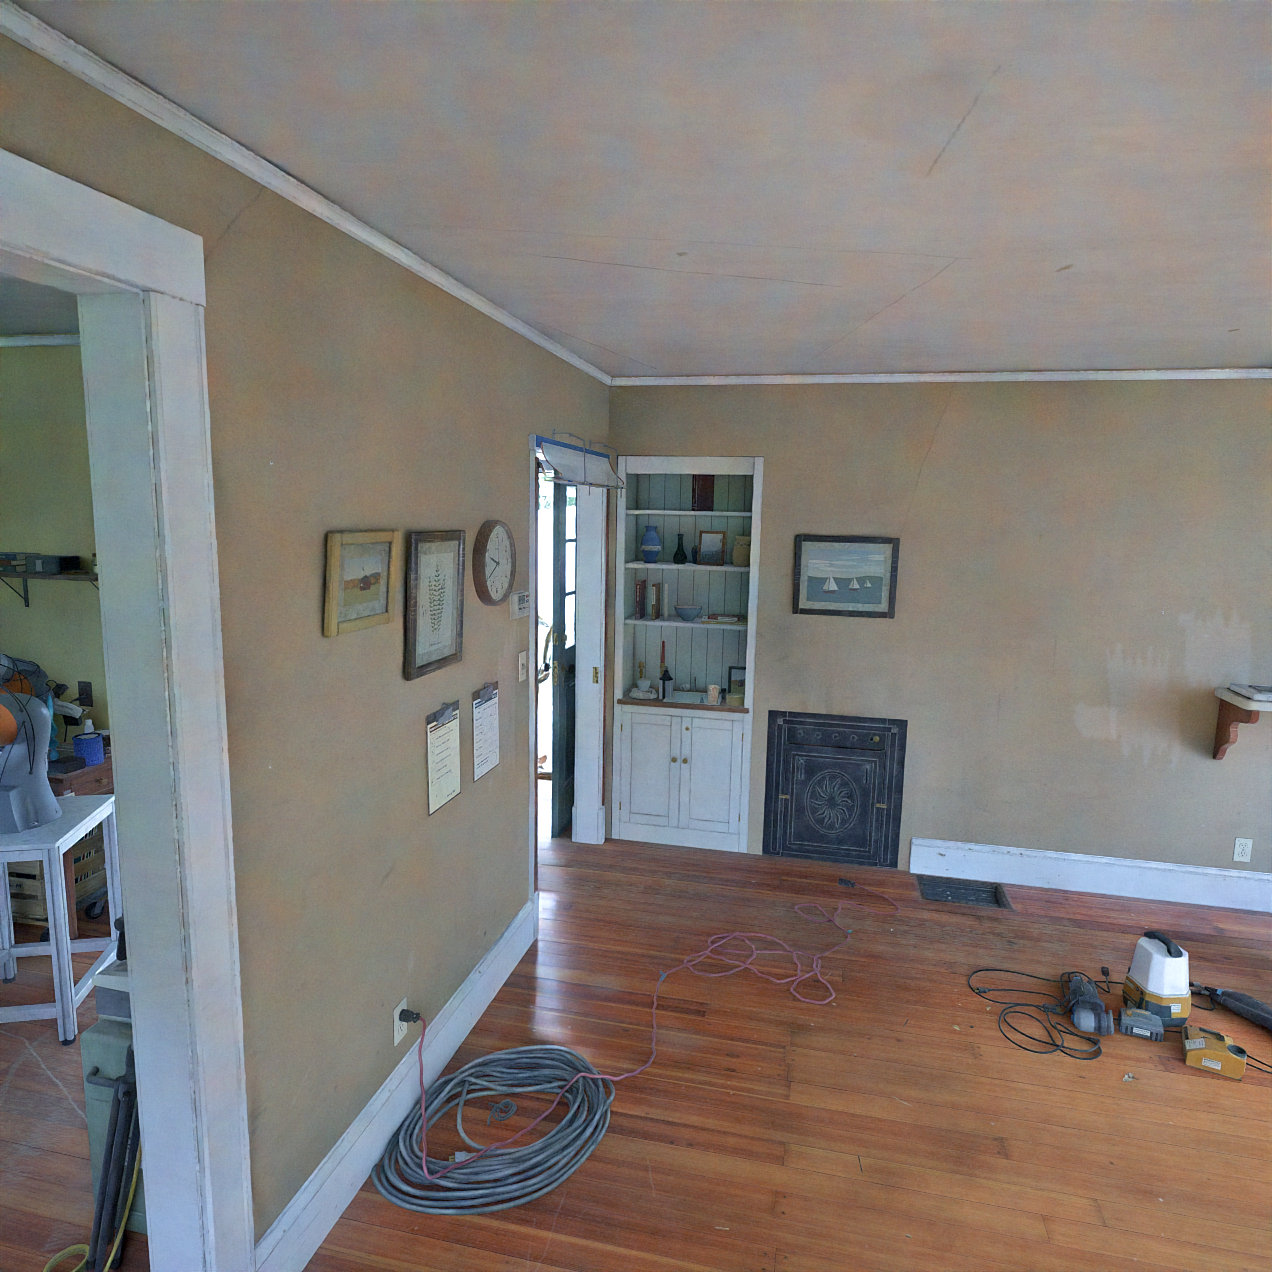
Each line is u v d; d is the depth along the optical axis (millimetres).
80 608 3654
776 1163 2340
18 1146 2341
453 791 2695
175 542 1479
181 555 1495
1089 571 3907
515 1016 2991
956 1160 2365
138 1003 1616
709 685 4476
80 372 3486
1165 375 3713
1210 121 1428
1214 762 3903
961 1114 2548
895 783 4248
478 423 2749
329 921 2053
